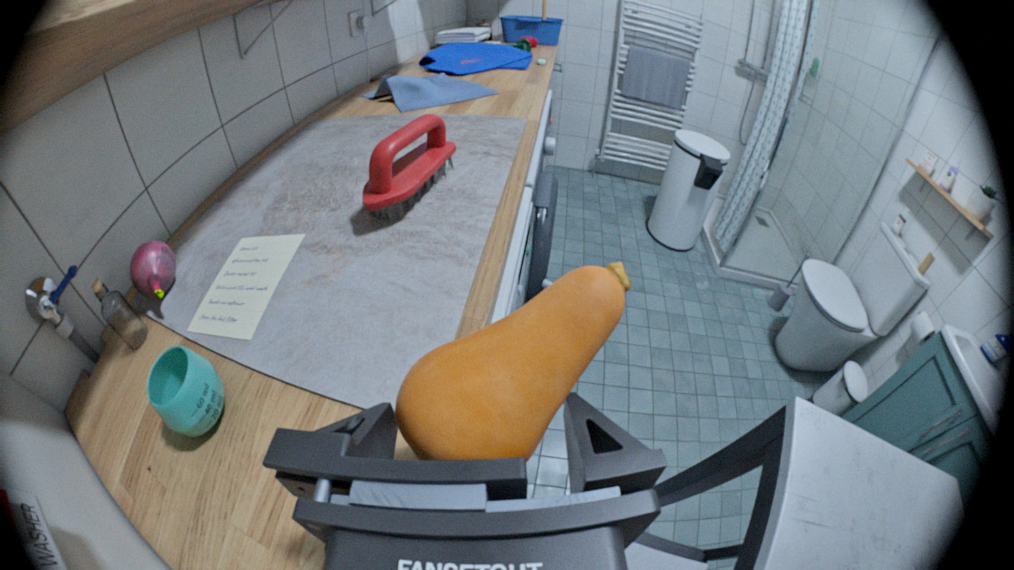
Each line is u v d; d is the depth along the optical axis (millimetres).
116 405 196
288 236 359
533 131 543
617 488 85
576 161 2202
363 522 74
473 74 849
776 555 116
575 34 1553
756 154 1152
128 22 89
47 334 151
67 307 189
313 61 633
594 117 1932
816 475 147
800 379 1114
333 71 723
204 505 161
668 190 1527
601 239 1740
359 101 719
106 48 100
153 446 181
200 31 296
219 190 472
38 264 133
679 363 1239
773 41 1091
